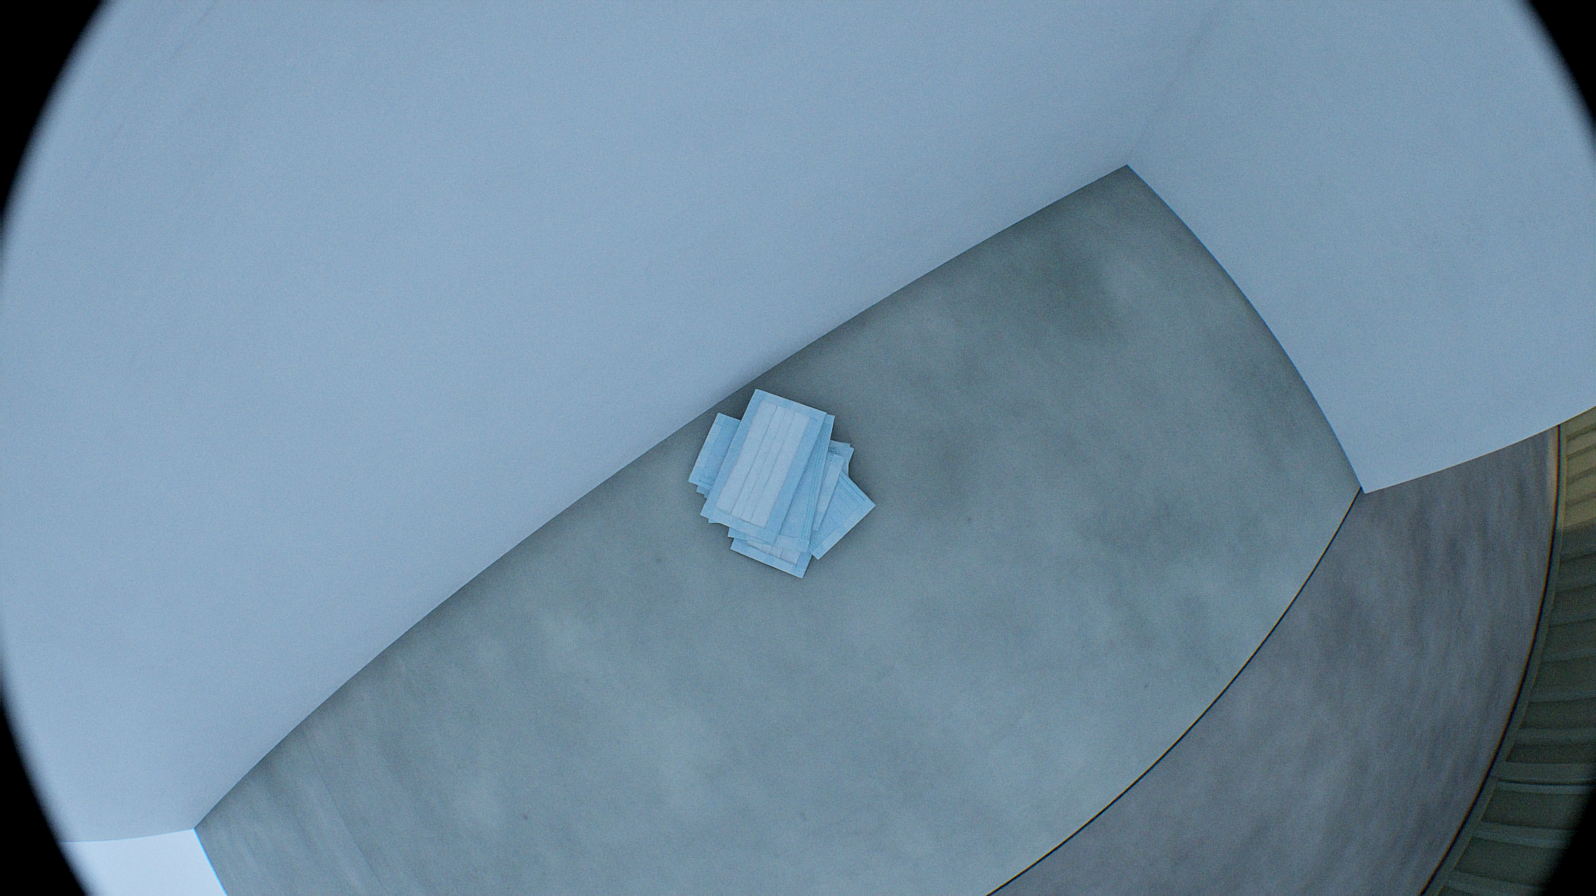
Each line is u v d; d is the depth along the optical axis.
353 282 0.220
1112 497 0.658
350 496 0.353
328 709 0.606
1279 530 0.631
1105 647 0.611
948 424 0.690
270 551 0.307
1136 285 0.736
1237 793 0.551
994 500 0.664
